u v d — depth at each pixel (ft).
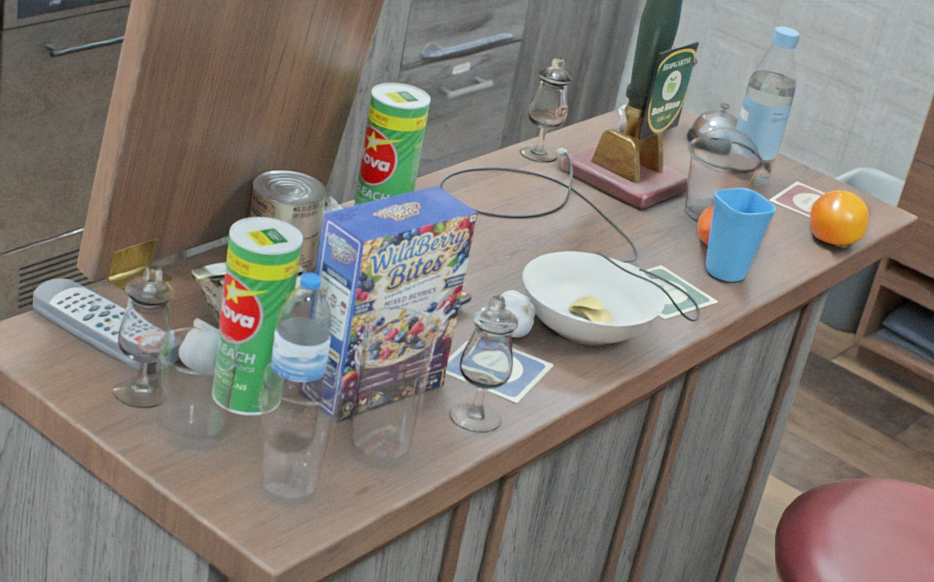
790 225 6.966
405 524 4.855
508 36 12.878
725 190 6.363
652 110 6.732
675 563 7.689
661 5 6.607
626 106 6.896
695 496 7.494
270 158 5.895
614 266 6.008
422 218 4.962
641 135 6.759
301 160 6.054
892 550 6.500
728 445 7.532
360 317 4.921
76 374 5.077
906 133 13.066
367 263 4.825
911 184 11.634
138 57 5.042
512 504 6.038
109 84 9.889
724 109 7.532
